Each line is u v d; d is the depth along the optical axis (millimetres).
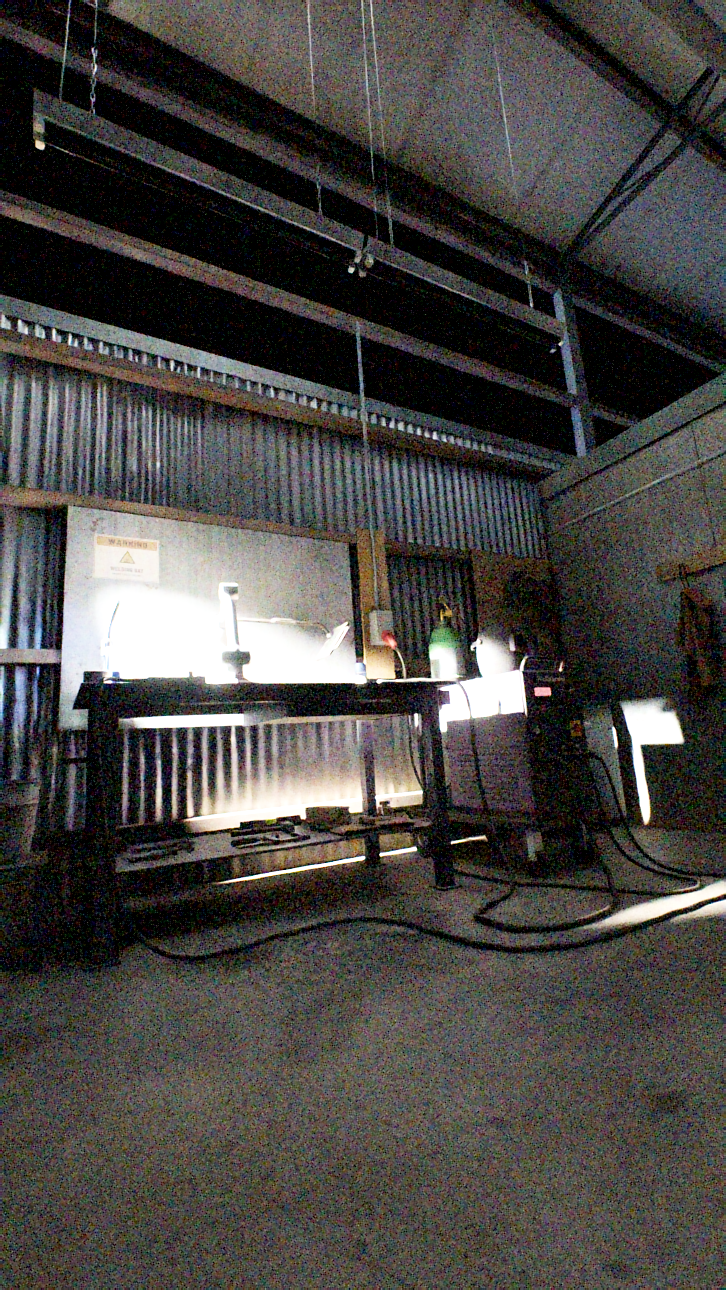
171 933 1973
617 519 3812
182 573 2902
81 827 2557
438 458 4114
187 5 3458
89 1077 1095
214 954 1709
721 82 4299
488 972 1465
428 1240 686
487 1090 972
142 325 3208
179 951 1782
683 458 3422
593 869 2496
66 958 1786
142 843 2670
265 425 3471
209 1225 729
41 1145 906
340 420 3618
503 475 4411
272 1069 1081
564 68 4066
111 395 3033
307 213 2322
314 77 3873
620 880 2283
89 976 1620
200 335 3368
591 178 4778
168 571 2869
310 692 2209
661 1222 690
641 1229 682
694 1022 1151
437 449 4015
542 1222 701
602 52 4012
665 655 3474
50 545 2747
